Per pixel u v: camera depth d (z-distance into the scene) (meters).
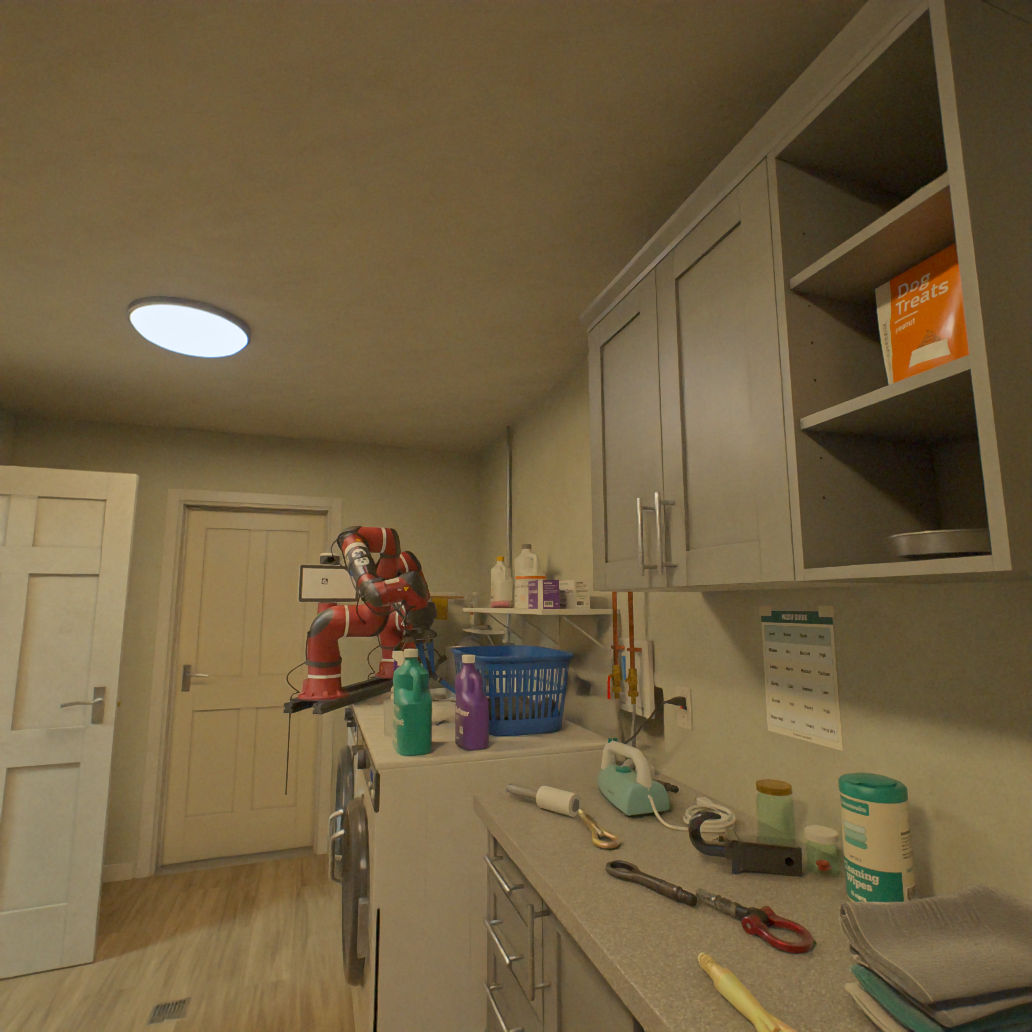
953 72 0.706
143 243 1.676
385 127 1.271
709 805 1.417
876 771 1.121
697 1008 0.741
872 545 0.939
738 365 1.059
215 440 3.488
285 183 1.439
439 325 2.173
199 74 1.143
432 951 1.603
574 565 2.472
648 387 1.334
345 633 2.461
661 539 1.192
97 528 2.551
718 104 1.215
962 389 0.748
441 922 1.620
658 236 1.280
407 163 1.375
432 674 2.663
